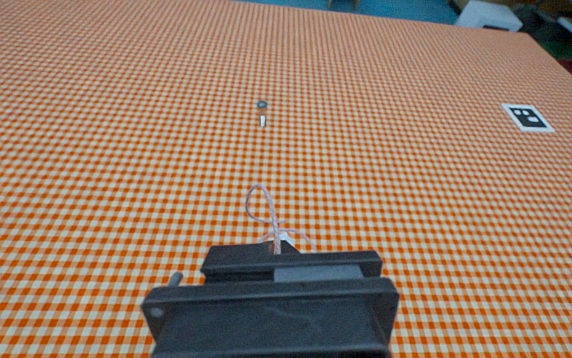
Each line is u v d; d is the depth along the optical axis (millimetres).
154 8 614
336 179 374
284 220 324
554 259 334
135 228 302
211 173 358
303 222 329
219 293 88
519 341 274
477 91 547
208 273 107
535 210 378
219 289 89
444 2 2987
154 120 405
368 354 90
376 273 105
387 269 304
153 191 333
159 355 71
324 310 83
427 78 557
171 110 421
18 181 322
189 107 430
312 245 309
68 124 383
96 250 284
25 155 344
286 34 606
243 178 358
